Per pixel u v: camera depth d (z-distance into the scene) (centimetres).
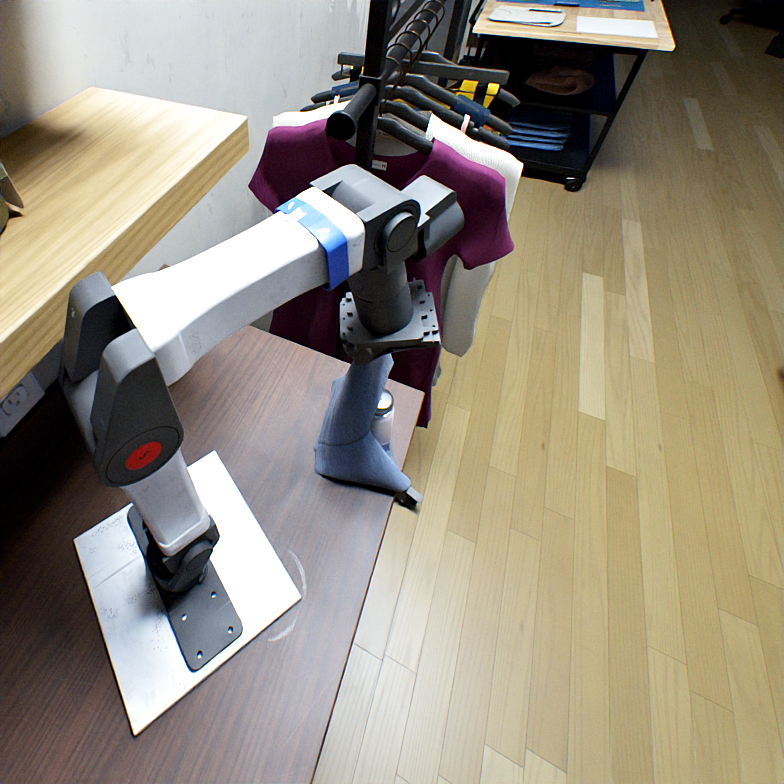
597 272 215.4
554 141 262.7
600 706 112.1
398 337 48.2
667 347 184.0
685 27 434.0
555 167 256.4
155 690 51.4
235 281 32.0
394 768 106.7
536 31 197.1
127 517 64.7
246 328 89.2
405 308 47.2
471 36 404.6
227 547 61.3
